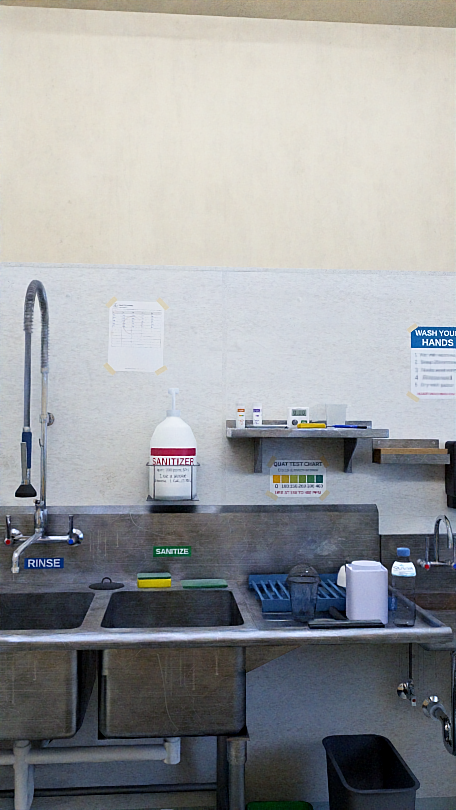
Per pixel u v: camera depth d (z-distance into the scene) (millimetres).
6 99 2414
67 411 2384
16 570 1881
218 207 2457
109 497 2383
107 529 2348
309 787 2395
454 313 2506
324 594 2151
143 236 2431
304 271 2467
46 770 2329
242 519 2385
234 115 2475
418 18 2494
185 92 2464
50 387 2382
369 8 2437
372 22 2520
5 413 2367
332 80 2508
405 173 2515
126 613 2204
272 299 2456
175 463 2223
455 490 2385
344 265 2484
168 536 2363
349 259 2486
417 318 2494
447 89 2541
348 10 2449
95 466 2383
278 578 2361
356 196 2498
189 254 2442
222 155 2465
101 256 2417
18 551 1902
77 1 2403
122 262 2422
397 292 2492
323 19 2502
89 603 2193
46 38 2434
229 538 2378
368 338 2477
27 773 1985
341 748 2244
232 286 2446
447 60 2546
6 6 2427
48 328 2390
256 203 2468
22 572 2320
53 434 2377
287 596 2134
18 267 2391
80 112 2432
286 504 2429
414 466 2471
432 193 2520
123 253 2424
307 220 2480
